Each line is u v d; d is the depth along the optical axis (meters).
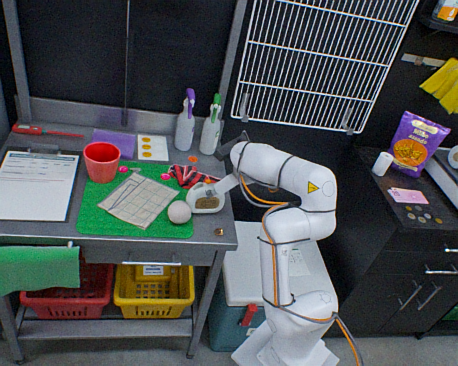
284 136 1.582
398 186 1.468
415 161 1.488
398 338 1.962
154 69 1.317
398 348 1.917
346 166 1.676
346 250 1.625
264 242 0.771
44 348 1.550
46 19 1.167
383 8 1.282
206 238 1.119
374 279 1.524
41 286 1.066
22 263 0.984
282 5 1.232
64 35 1.204
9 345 1.530
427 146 1.451
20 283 1.039
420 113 1.573
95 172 1.148
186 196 1.231
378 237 1.415
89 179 1.192
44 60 1.247
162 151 1.388
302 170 0.803
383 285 1.564
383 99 1.503
